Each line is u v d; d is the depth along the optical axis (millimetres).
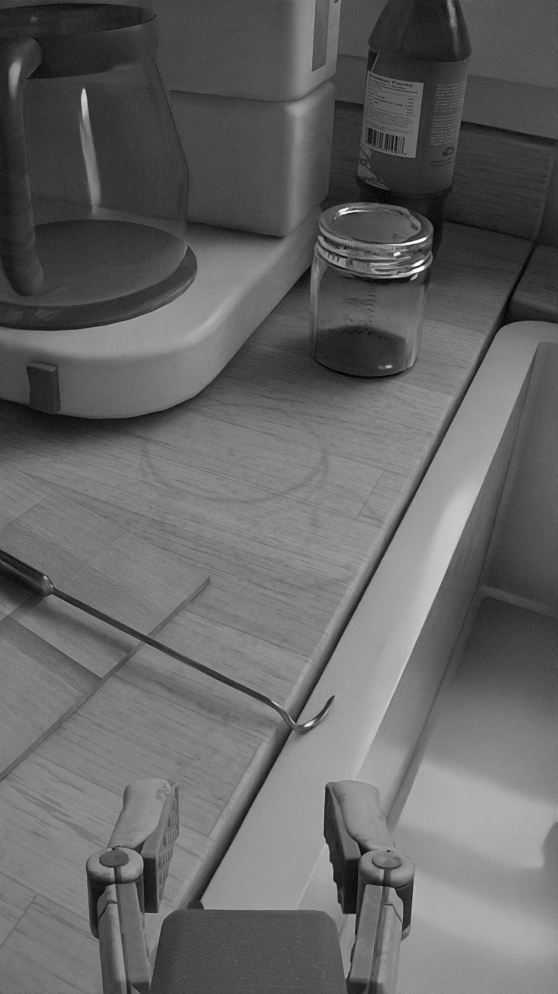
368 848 169
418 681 391
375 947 136
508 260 589
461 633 616
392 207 442
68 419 413
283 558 342
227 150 463
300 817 262
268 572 335
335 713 294
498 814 504
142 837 172
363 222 428
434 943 440
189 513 361
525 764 533
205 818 250
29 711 273
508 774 527
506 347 507
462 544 394
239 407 427
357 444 405
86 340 389
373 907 148
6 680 283
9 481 367
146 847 169
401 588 344
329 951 93
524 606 645
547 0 519
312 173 494
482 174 606
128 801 189
